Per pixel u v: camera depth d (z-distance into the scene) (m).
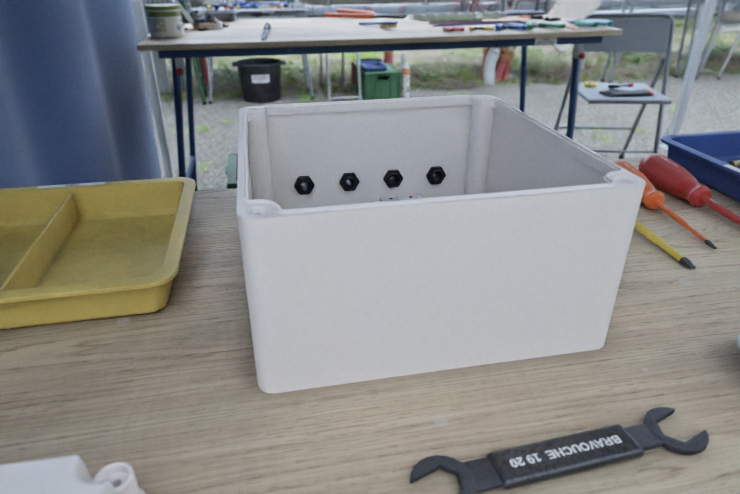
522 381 0.391
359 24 2.336
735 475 0.322
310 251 0.335
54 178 1.379
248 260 0.333
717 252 0.558
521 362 0.409
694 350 0.422
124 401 0.375
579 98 4.519
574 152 0.436
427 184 0.626
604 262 0.383
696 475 0.322
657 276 0.517
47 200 0.612
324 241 0.333
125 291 0.445
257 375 0.382
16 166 1.093
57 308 0.442
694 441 0.337
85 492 0.261
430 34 2.054
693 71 3.150
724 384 0.389
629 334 0.439
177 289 0.500
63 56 1.414
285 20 2.494
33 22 1.284
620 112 4.117
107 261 0.540
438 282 0.364
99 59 1.872
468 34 2.048
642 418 0.361
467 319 0.384
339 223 0.330
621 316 0.461
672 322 0.453
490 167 0.606
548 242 0.366
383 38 1.975
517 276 0.375
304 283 0.344
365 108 0.568
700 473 0.323
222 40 1.926
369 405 0.371
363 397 0.377
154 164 2.506
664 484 0.316
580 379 0.393
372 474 0.322
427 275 0.360
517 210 0.350
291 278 0.341
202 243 0.579
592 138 3.551
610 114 4.069
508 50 5.055
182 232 0.513
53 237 0.548
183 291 0.497
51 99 1.359
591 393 0.381
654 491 0.312
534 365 0.406
